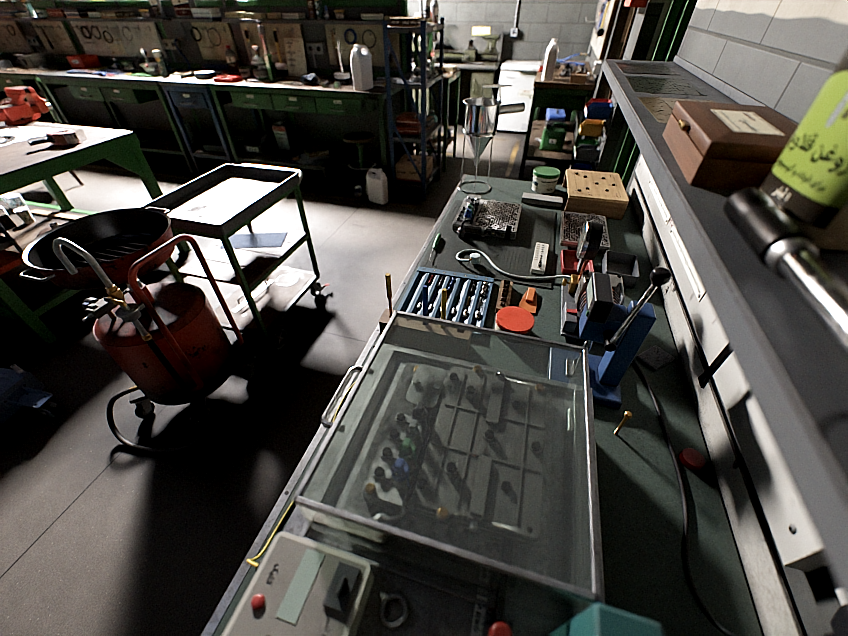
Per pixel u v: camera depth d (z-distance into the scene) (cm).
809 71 58.8
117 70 375.4
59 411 168.3
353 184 374.2
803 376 20.5
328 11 322.7
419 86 286.2
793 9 66.0
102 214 135.5
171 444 160.5
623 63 111.6
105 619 115.4
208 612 116.7
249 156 378.9
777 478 45.9
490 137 134.2
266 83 328.7
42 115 492.7
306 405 175.6
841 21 54.1
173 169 412.9
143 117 449.5
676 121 50.3
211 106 346.1
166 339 128.4
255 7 336.8
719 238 32.1
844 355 21.7
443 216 131.4
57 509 140.2
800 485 18.3
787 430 19.7
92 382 186.2
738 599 48.3
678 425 67.8
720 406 64.9
